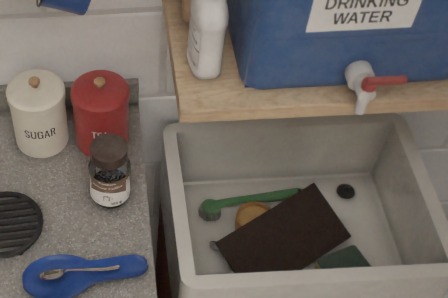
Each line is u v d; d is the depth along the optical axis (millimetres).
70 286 1177
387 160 1513
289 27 974
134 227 1257
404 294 1293
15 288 1188
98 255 1223
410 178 1404
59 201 1297
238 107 1052
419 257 1381
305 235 1474
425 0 946
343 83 1066
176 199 1366
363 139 1515
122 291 1178
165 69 1403
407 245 1433
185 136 1484
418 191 1371
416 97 1054
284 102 1056
